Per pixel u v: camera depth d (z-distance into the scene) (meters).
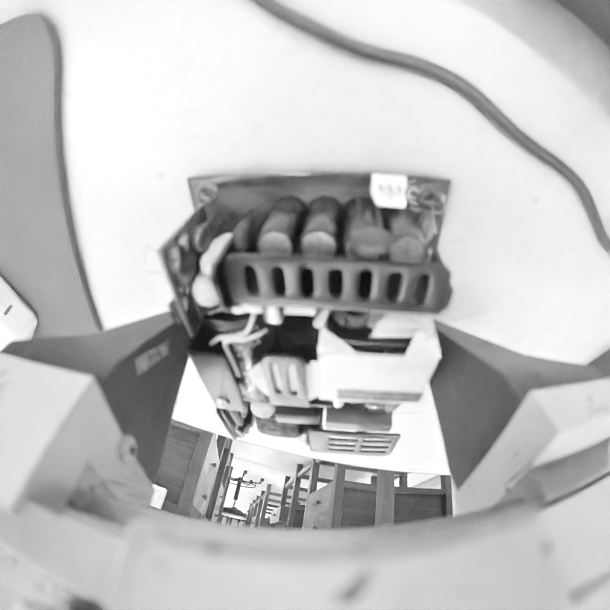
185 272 0.071
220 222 0.089
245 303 0.070
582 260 0.077
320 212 0.070
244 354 0.091
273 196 0.081
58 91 0.058
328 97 0.063
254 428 0.199
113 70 0.058
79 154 0.077
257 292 0.068
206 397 0.178
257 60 0.058
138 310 0.130
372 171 0.073
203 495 1.170
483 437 0.056
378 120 0.065
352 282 0.061
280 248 0.067
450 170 0.071
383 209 0.075
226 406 0.104
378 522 0.901
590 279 0.081
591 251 0.074
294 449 0.218
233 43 0.054
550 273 0.084
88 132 0.072
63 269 0.113
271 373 0.088
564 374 0.051
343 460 0.223
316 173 0.075
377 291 0.062
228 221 0.088
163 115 0.069
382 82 0.058
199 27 0.051
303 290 0.072
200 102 0.066
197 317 0.087
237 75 0.061
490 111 0.054
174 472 1.038
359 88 0.060
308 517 1.706
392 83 0.058
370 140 0.069
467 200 0.075
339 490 1.459
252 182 0.079
